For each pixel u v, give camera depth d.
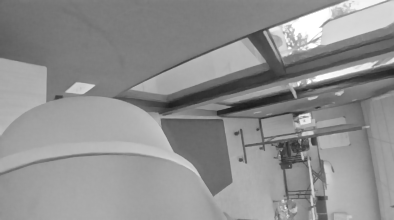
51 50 0.359
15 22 0.257
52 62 0.407
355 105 4.832
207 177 1.907
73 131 0.051
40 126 0.051
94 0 0.259
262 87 1.093
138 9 0.302
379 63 1.166
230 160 2.488
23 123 0.053
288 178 5.824
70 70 0.470
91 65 0.470
